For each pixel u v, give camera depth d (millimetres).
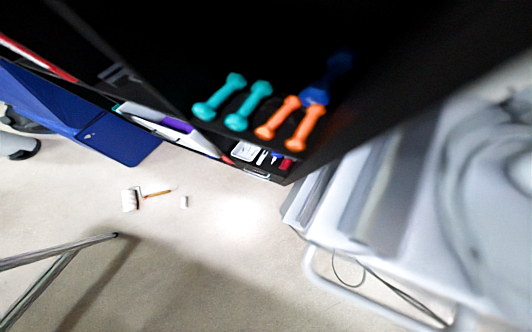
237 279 878
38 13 264
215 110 343
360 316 812
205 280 878
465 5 53
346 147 170
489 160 182
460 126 192
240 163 715
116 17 160
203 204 1038
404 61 79
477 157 176
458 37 57
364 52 337
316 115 303
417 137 226
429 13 89
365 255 275
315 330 793
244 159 613
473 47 58
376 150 319
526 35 51
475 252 142
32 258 619
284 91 362
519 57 56
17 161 1173
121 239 962
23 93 607
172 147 1204
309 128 291
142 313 826
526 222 156
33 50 279
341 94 357
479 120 203
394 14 264
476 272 131
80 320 817
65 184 1100
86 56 337
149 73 215
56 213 1025
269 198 1048
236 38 320
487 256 134
